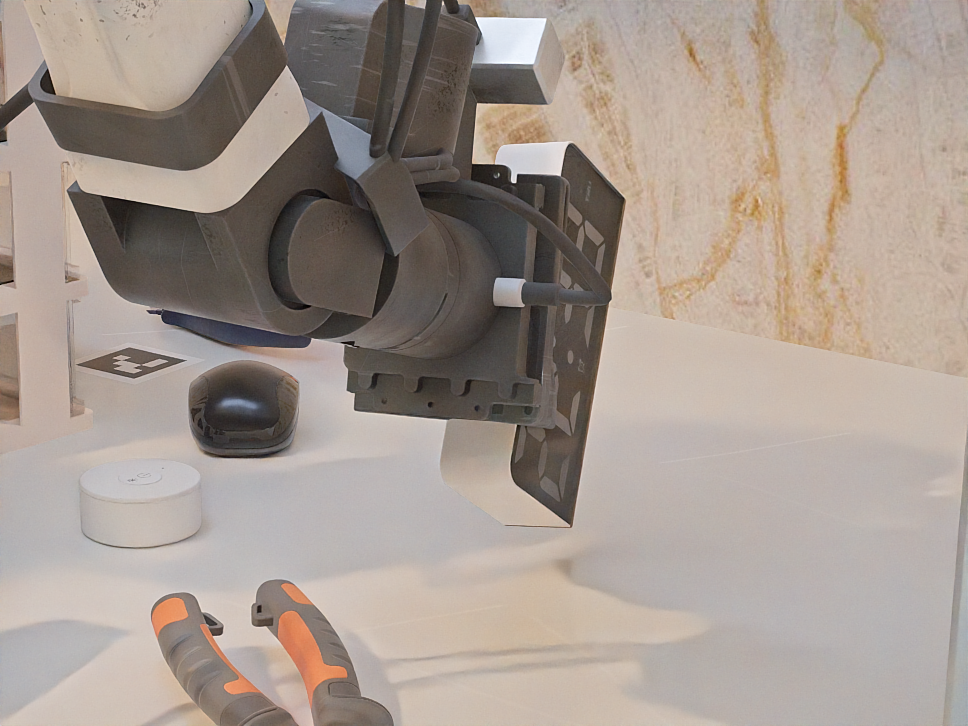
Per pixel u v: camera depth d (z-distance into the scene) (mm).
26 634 949
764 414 1250
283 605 913
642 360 1346
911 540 1069
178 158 694
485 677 915
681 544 1060
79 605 979
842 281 1355
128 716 876
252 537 1060
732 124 1375
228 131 699
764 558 1044
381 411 910
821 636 960
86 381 1289
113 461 1159
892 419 1245
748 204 1381
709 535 1071
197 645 876
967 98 1282
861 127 1325
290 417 1171
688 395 1281
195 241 729
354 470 1151
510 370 885
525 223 887
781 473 1157
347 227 750
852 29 1314
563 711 886
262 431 1161
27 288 1157
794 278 1374
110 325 1400
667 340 1387
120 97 692
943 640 958
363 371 907
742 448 1194
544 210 910
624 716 883
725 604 991
